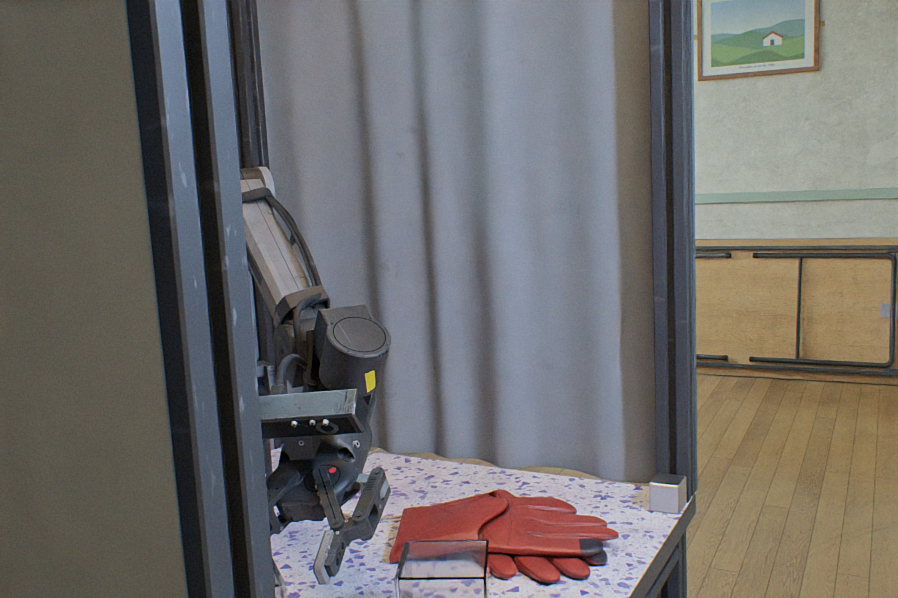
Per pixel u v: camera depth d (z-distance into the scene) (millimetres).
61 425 348
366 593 903
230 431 362
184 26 340
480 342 1258
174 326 333
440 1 1204
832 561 2622
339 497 748
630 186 1112
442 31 1210
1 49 331
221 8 345
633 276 1129
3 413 361
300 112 1327
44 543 363
